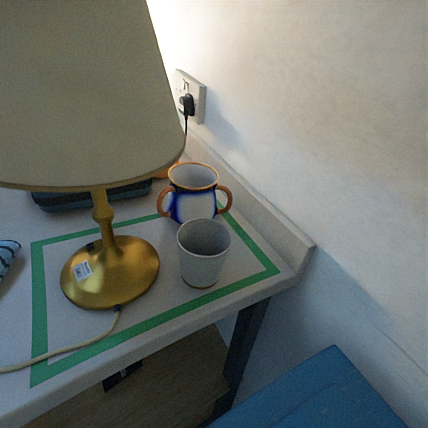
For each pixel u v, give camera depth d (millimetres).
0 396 315
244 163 569
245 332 590
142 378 767
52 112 194
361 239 372
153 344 371
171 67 790
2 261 409
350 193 369
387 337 381
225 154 630
